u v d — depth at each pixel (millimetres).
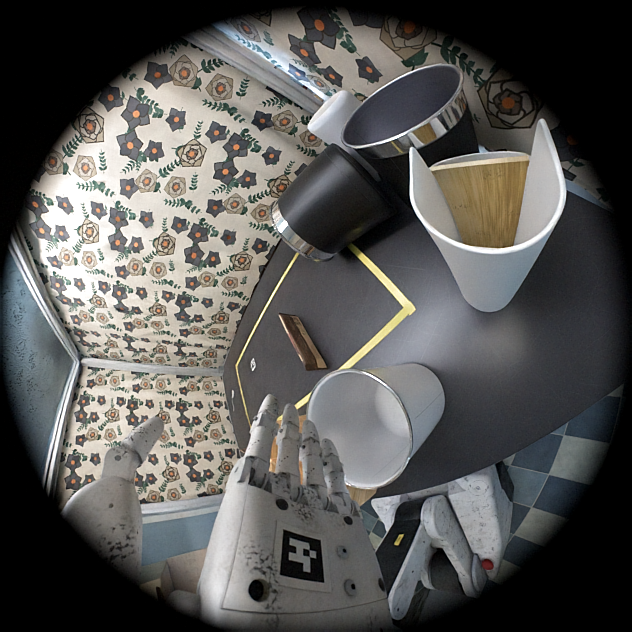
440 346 239
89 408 427
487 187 89
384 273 328
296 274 553
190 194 400
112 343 593
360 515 68
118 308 506
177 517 666
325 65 138
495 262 63
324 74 166
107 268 377
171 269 560
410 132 102
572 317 86
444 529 254
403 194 231
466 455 169
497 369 166
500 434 140
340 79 168
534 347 127
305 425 140
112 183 222
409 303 286
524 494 279
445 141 103
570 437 219
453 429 197
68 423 303
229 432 939
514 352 149
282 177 493
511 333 155
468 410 187
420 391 165
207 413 928
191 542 572
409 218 287
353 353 365
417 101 124
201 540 626
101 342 544
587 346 68
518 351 145
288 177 501
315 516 52
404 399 138
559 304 100
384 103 146
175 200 387
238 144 345
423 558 192
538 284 124
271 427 106
